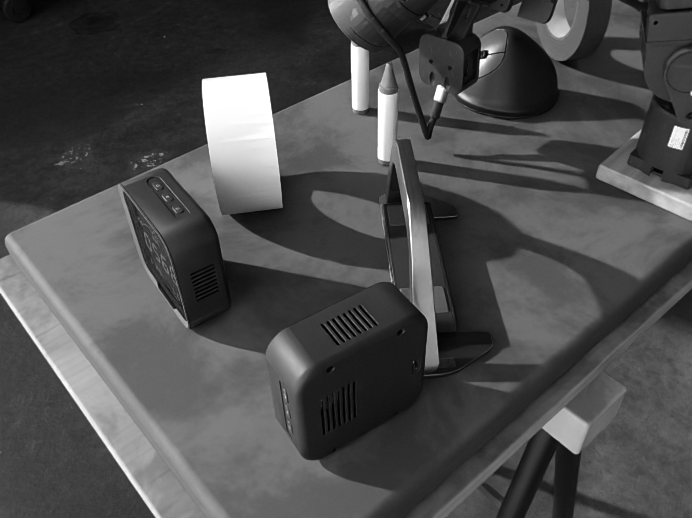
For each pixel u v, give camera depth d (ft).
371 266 1.687
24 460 4.064
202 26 8.350
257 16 8.526
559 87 2.299
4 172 6.209
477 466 1.394
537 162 1.989
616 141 2.059
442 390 1.413
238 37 8.109
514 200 1.864
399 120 2.170
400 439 1.332
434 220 1.710
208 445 1.331
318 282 1.650
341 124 2.160
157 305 1.606
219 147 1.601
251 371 1.459
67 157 6.362
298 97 7.067
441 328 1.477
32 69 7.636
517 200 1.863
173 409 1.393
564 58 2.354
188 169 2.001
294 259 1.711
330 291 1.627
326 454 1.291
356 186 1.924
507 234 1.763
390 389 1.282
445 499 1.343
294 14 8.545
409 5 1.669
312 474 1.281
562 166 1.973
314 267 1.688
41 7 8.866
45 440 4.161
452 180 1.935
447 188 1.909
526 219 1.804
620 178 1.863
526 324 1.539
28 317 1.720
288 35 8.120
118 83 7.362
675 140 1.741
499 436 1.443
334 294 1.620
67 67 7.652
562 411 1.571
